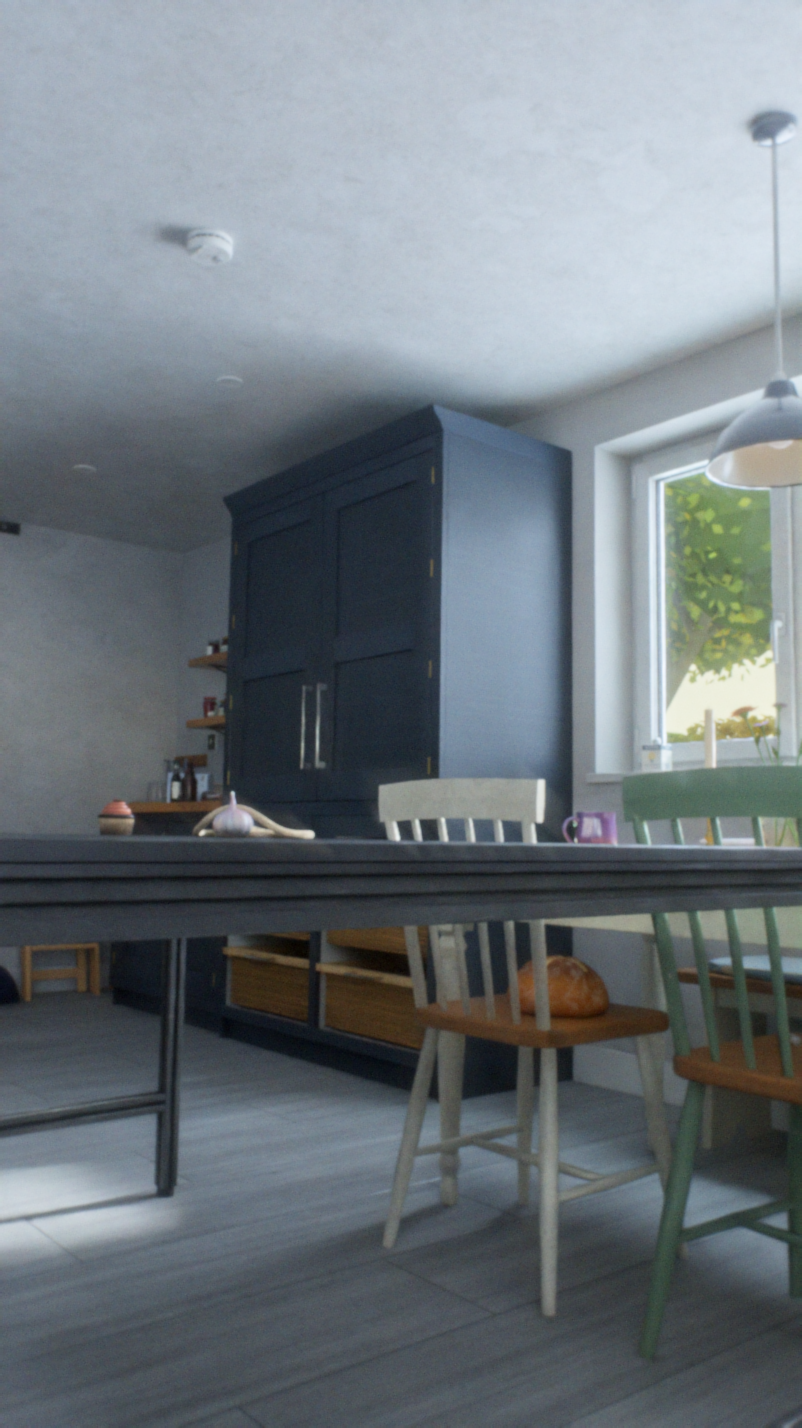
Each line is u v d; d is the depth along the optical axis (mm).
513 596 3626
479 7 2053
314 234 2836
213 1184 2480
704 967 1675
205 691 5768
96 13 2084
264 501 4288
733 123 2372
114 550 5833
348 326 3345
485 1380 1602
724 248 2871
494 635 3557
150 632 5928
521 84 2260
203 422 4143
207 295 3167
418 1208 2342
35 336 3447
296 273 3035
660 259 2930
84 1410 1501
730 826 3248
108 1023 4552
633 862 930
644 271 2993
